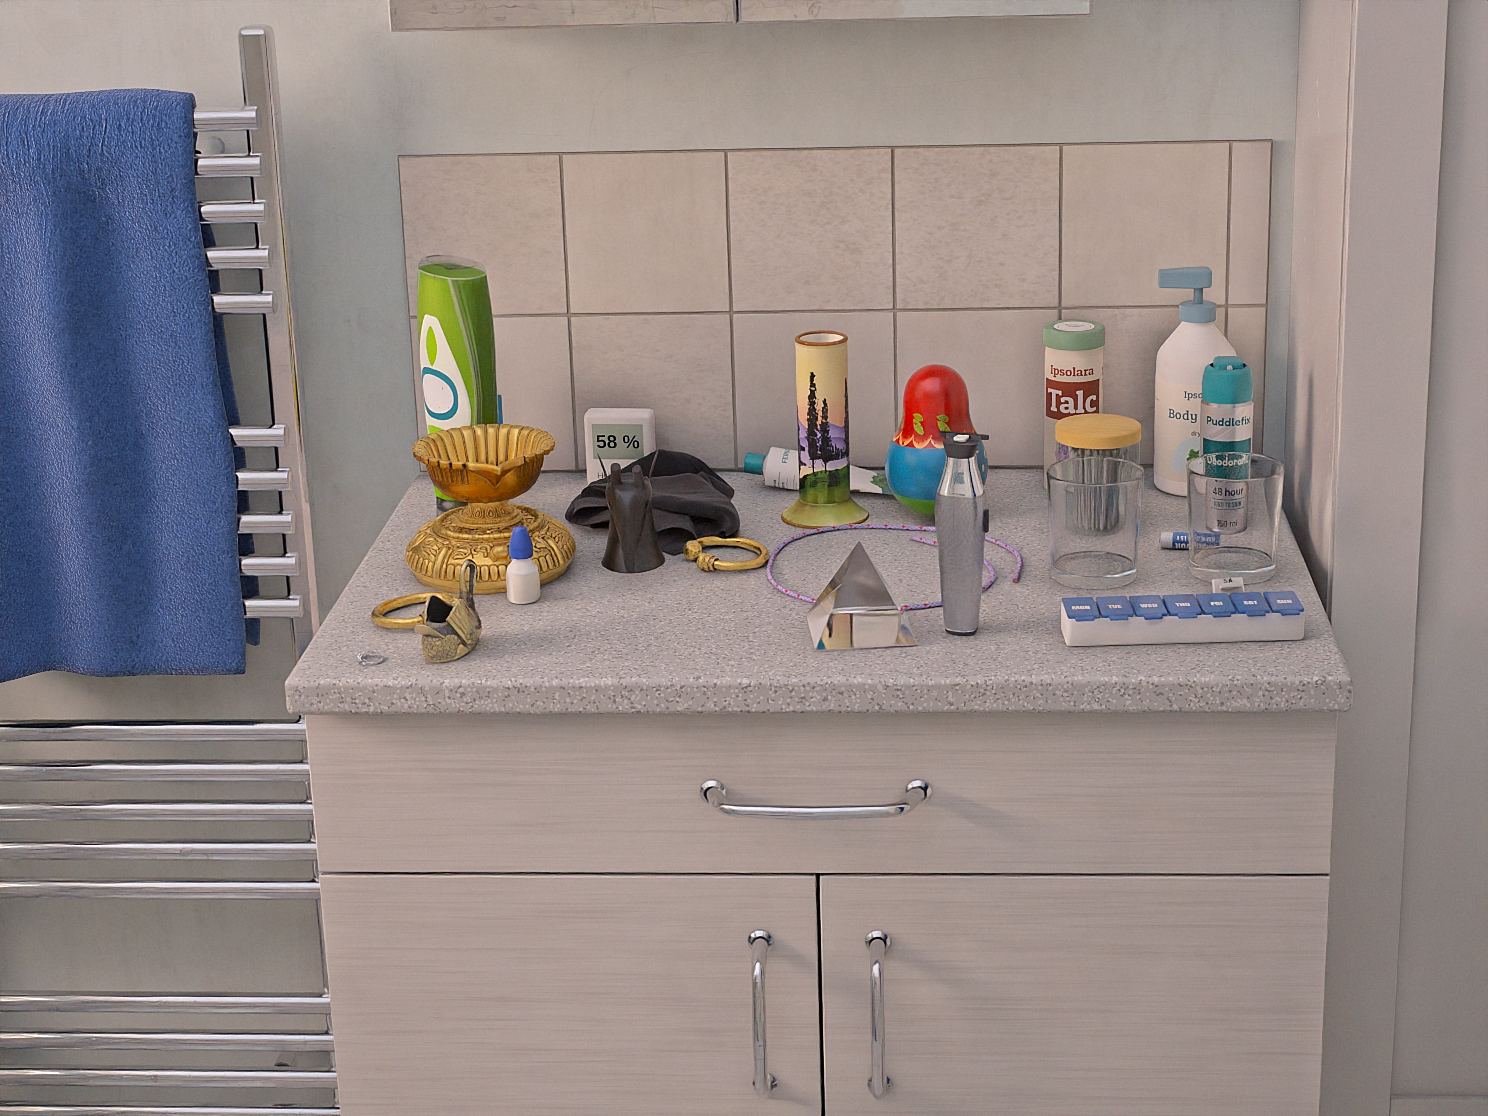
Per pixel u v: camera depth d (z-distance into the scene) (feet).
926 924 6.851
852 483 7.955
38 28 7.992
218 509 8.029
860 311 8.078
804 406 7.639
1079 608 6.723
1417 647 7.239
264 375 8.293
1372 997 7.555
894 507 7.863
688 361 8.160
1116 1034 6.915
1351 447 7.046
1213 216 7.908
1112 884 6.780
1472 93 6.755
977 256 7.994
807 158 7.935
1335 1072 7.638
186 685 8.649
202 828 8.810
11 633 8.140
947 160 7.908
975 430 7.683
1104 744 6.659
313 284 8.189
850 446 8.212
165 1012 8.673
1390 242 6.865
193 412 7.938
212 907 8.902
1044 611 6.965
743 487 8.101
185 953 8.965
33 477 8.071
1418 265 6.879
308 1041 8.663
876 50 7.844
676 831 6.815
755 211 7.997
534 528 7.320
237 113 7.701
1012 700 6.533
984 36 7.810
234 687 8.639
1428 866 7.443
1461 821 7.393
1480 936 7.500
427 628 6.672
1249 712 6.605
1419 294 6.903
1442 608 7.198
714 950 6.917
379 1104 7.132
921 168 7.921
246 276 8.195
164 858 8.486
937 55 7.837
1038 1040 6.936
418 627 6.683
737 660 6.689
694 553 7.411
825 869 6.821
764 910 6.870
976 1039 6.948
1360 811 7.375
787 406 8.185
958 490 6.670
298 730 8.310
